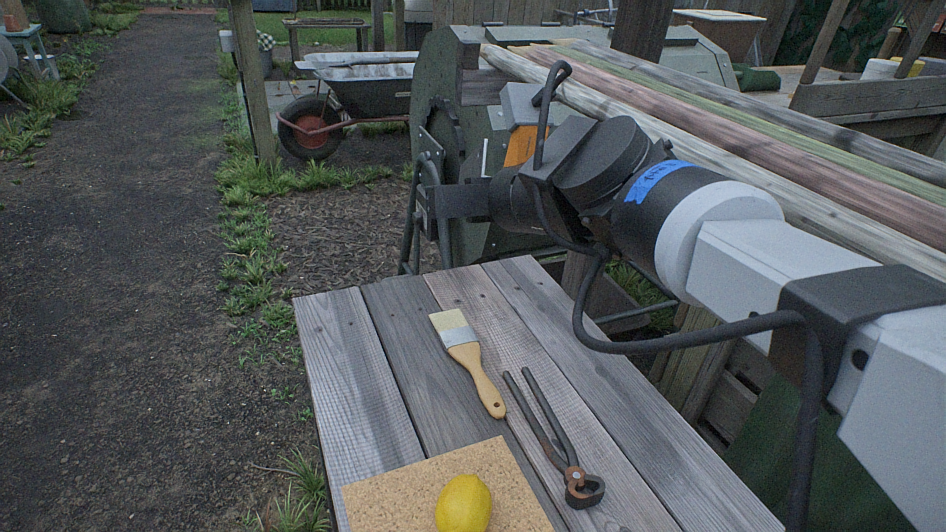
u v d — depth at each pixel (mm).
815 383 142
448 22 3445
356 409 609
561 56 547
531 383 650
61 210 2403
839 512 732
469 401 631
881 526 676
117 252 2139
